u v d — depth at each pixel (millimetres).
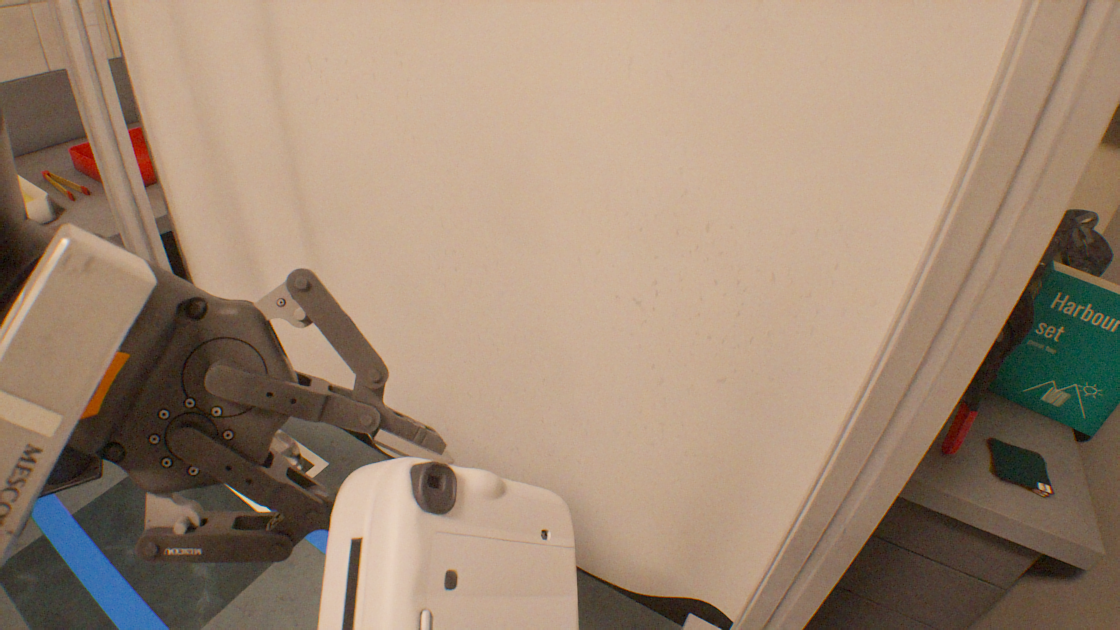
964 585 729
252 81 538
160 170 737
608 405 449
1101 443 710
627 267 381
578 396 462
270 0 452
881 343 303
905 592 789
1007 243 219
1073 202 908
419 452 237
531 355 485
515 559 226
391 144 467
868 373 310
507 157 402
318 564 561
